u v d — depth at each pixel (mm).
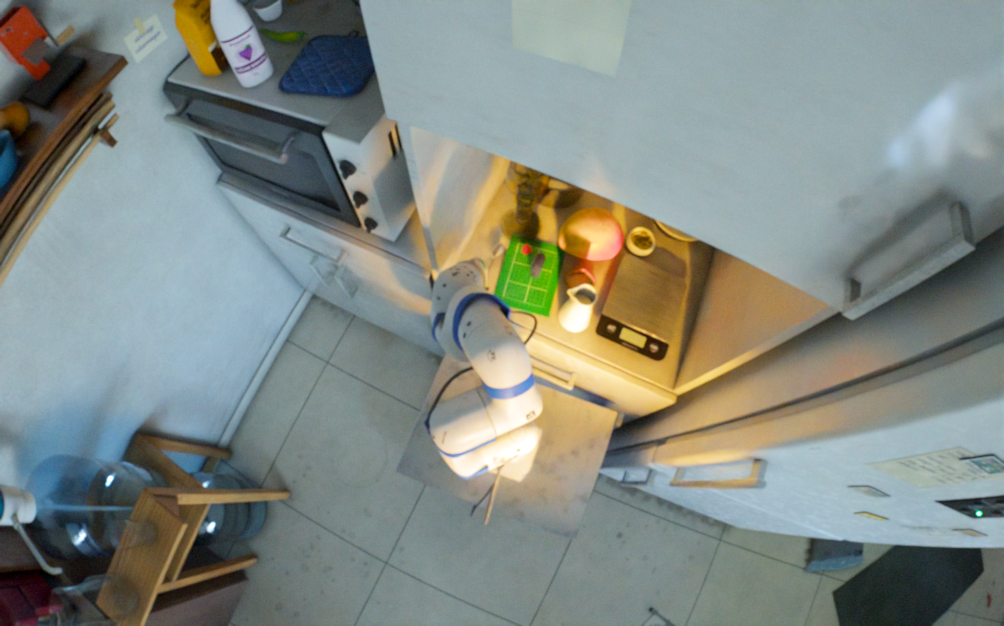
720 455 695
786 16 213
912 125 217
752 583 1492
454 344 715
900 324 368
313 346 1850
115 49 662
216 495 1106
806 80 242
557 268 1034
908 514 526
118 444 1083
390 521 1602
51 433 823
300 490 1633
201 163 1056
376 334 1873
